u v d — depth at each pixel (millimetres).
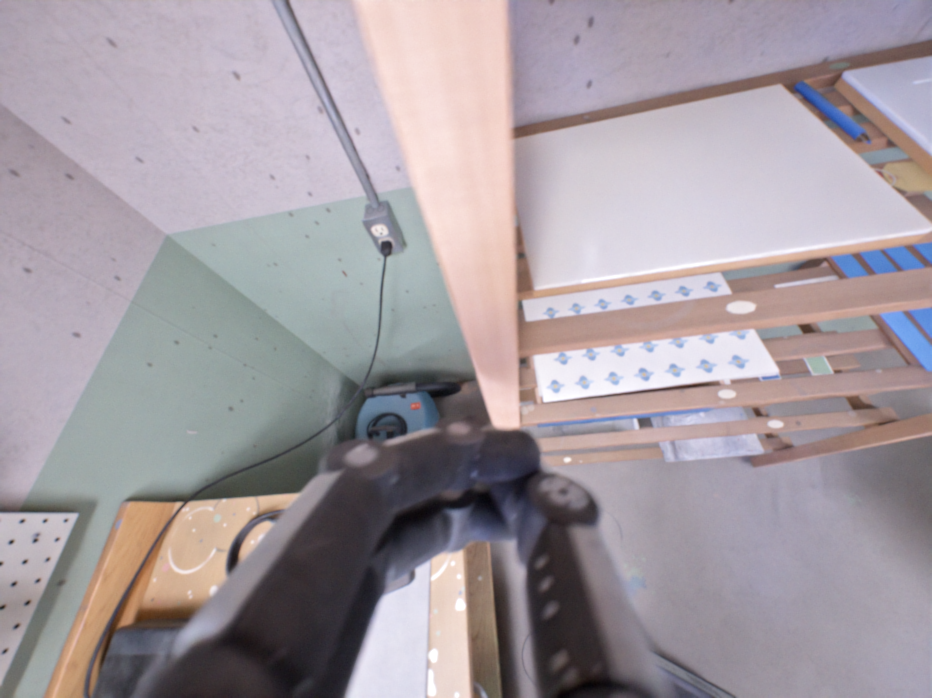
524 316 733
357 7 80
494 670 979
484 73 93
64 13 426
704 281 690
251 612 57
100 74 483
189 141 572
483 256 158
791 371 895
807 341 603
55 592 498
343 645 83
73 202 583
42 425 508
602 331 339
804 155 378
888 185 340
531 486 119
